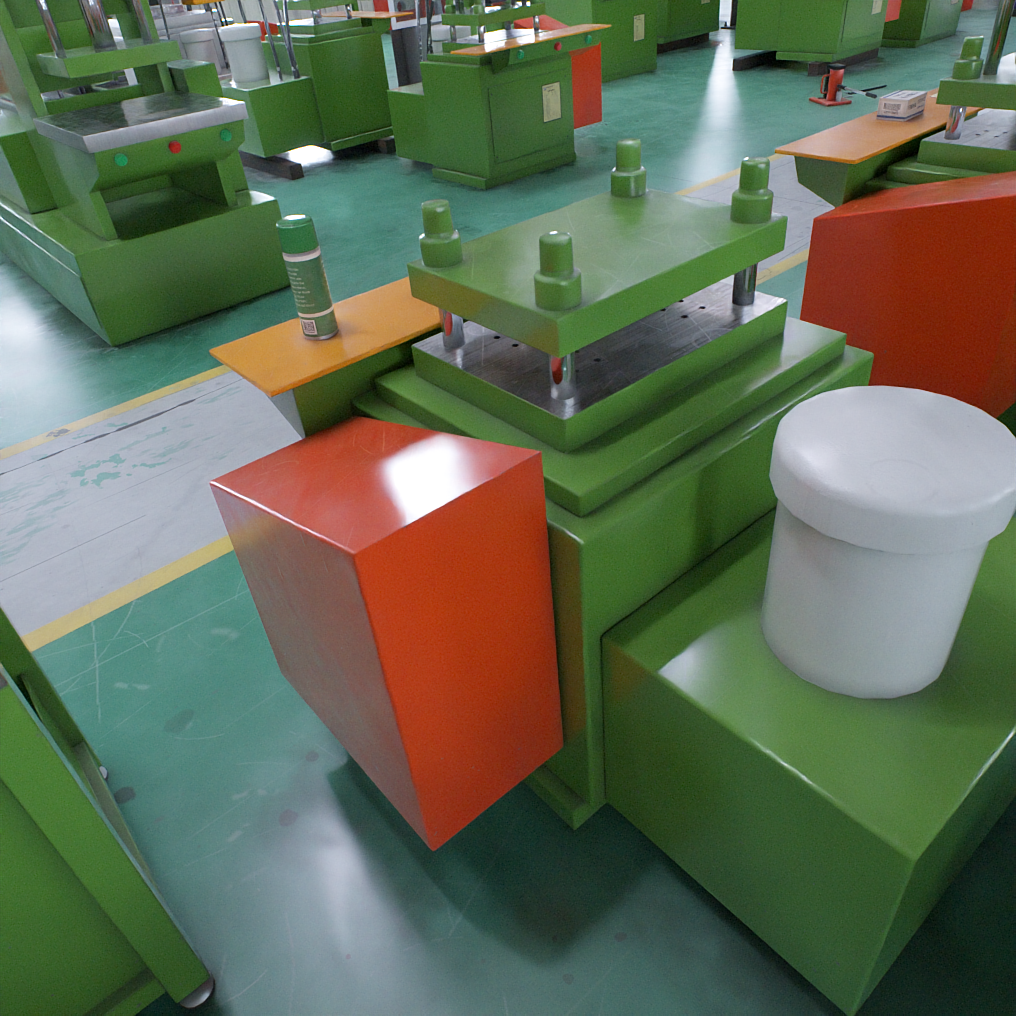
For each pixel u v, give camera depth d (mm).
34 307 4096
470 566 1053
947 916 1326
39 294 4252
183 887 1486
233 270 3789
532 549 1125
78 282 3469
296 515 1076
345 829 1553
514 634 1182
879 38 7394
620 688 1249
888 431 980
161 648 2002
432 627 1053
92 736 1794
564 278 1094
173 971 1235
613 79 7889
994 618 1182
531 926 1373
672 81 7582
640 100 6991
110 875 1076
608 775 1423
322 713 1471
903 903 991
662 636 1211
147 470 2701
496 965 1327
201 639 2016
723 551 1355
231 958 1374
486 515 1032
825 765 1010
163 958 1209
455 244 1284
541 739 1362
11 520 2528
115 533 2421
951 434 969
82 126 3149
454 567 1033
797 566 1042
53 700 1528
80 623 2104
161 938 1189
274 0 5417
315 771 1667
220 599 2133
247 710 1816
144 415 3026
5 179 4048
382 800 1597
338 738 1460
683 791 1241
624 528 1148
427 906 1417
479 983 1306
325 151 6456
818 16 7042
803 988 1259
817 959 1159
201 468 2680
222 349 1480
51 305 4098
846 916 1055
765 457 1343
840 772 1000
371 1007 1292
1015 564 1268
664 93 7148
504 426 1283
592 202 1509
